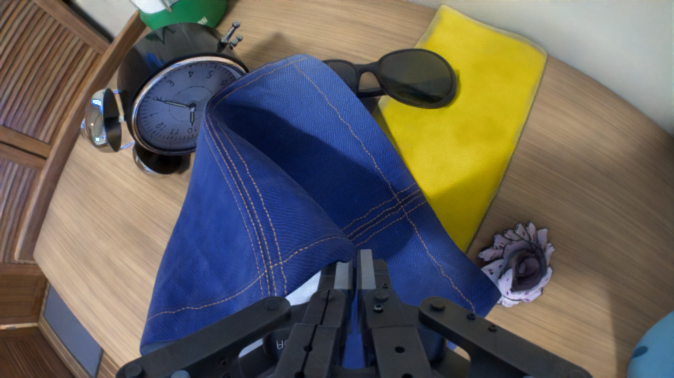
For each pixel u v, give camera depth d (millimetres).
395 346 65
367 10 261
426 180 215
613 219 176
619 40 147
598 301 166
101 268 264
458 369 81
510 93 214
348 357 177
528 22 201
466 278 162
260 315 88
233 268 157
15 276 1030
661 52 119
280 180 161
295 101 224
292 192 156
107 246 267
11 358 858
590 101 198
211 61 177
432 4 247
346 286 105
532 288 173
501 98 215
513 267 176
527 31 211
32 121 628
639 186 173
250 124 223
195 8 257
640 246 163
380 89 228
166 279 167
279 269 132
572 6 156
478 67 224
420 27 245
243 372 86
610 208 178
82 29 641
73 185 298
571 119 200
